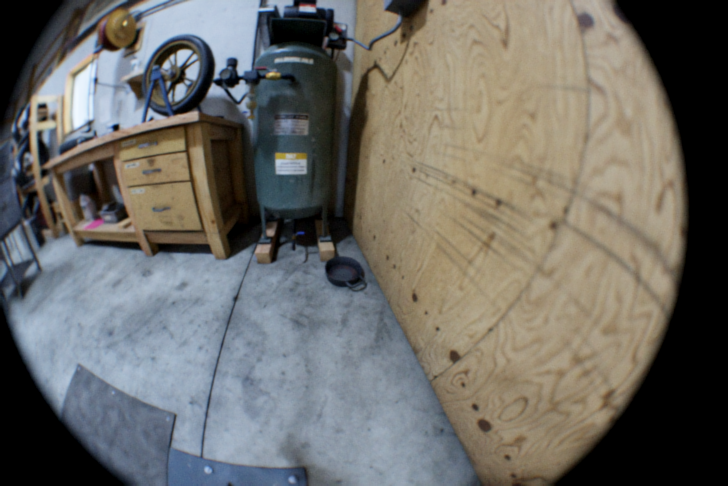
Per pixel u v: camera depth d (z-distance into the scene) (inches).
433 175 18.12
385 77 26.54
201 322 21.07
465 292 13.23
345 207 61.97
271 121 28.85
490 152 10.72
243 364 16.82
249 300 27.70
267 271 35.81
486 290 11.00
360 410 12.93
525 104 6.91
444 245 16.61
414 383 15.66
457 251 14.71
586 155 3.74
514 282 8.63
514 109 7.85
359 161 44.78
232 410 10.73
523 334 6.85
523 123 7.47
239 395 12.76
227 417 9.73
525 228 8.21
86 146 15.02
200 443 5.47
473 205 12.93
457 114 13.43
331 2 33.60
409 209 23.37
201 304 24.35
